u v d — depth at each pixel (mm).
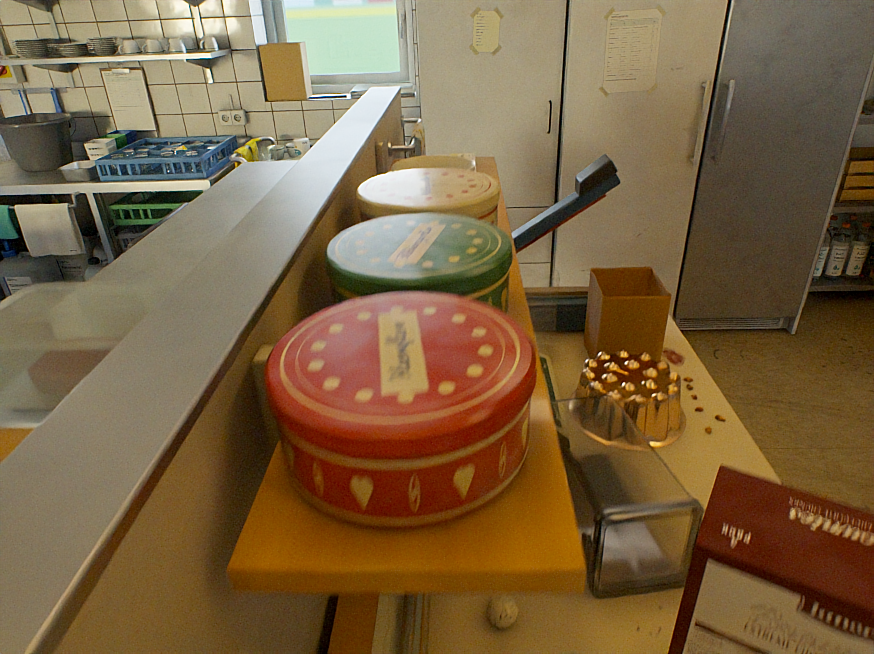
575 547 347
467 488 358
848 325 3069
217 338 396
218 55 2854
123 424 317
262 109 3165
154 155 2957
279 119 3188
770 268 2819
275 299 484
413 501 350
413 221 629
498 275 534
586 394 1003
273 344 477
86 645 238
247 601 412
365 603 628
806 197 2650
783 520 458
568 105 2490
